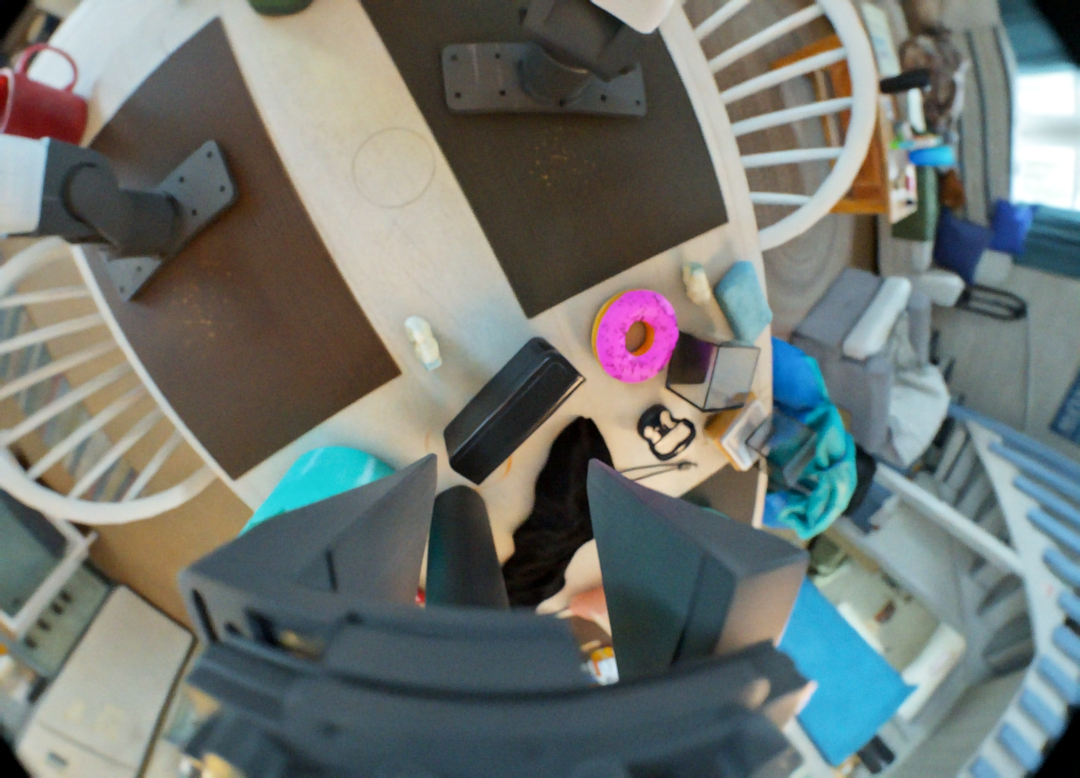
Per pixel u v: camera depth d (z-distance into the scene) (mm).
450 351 297
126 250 120
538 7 97
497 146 230
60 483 631
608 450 366
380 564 58
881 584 2630
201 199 164
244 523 1078
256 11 105
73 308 492
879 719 375
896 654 1783
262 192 191
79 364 569
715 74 803
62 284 434
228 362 236
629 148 254
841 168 217
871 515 1536
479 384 318
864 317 1092
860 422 1219
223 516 1035
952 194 736
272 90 155
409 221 241
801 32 718
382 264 250
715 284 340
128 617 843
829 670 643
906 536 1351
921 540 1239
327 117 183
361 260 243
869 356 1067
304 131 182
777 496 590
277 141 178
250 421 264
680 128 253
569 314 312
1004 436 772
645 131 249
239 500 1031
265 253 212
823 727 488
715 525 56
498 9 170
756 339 392
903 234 1097
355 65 169
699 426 425
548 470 367
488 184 243
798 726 545
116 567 918
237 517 1057
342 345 265
